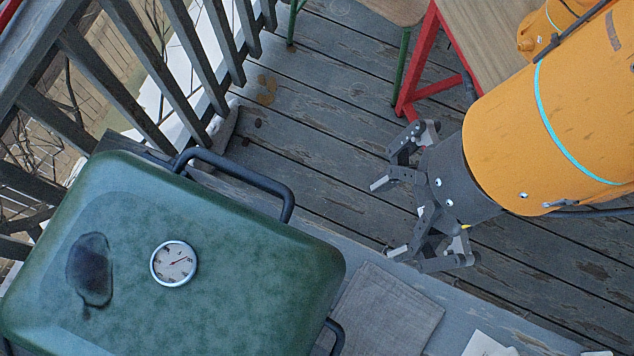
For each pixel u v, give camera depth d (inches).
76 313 26.39
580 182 12.99
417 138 19.24
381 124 75.44
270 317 26.36
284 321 26.47
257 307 26.49
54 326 26.25
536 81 12.94
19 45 31.71
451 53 78.39
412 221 71.84
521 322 36.41
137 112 49.28
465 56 47.40
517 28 47.71
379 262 37.46
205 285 26.76
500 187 14.38
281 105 76.16
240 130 75.16
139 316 26.36
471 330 36.27
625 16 11.01
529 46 45.55
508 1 48.43
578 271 70.13
